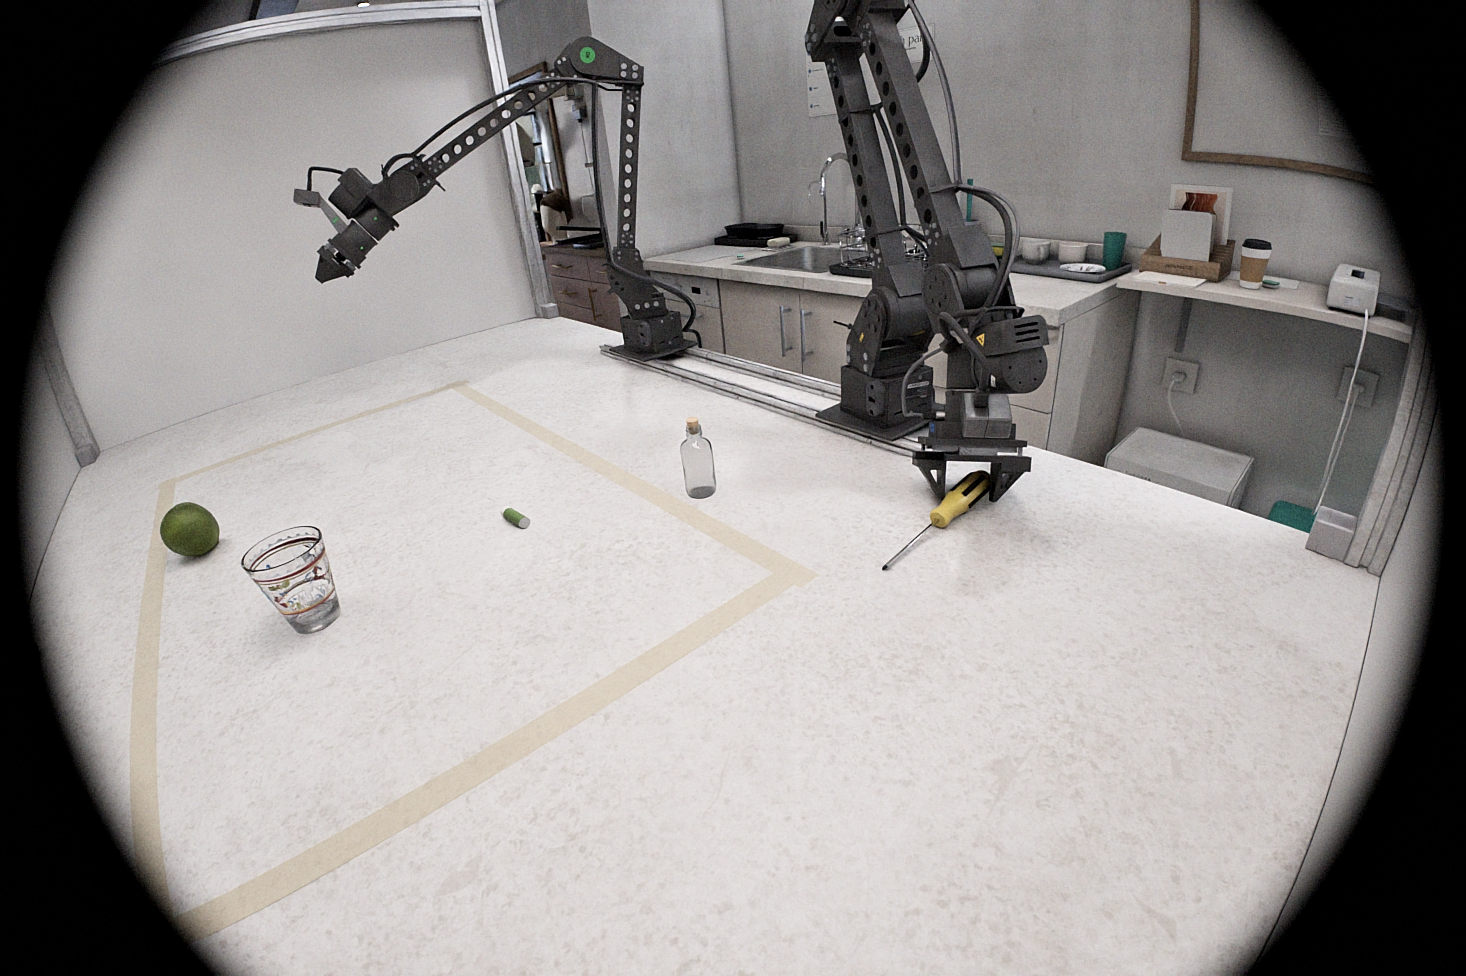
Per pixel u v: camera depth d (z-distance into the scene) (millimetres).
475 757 453
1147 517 641
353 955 323
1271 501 1591
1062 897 324
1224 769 375
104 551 793
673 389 1136
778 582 608
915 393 838
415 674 538
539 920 343
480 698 507
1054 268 1702
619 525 731
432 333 1644
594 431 994
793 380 1075
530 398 1168
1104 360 1622
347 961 319
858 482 768
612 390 1163
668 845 382
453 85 1470
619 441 950
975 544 632
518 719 485
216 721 496
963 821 375
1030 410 1506
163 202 1156
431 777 439
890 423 835
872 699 471
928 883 344
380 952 326
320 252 995
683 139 2507
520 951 327
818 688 486
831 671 500
